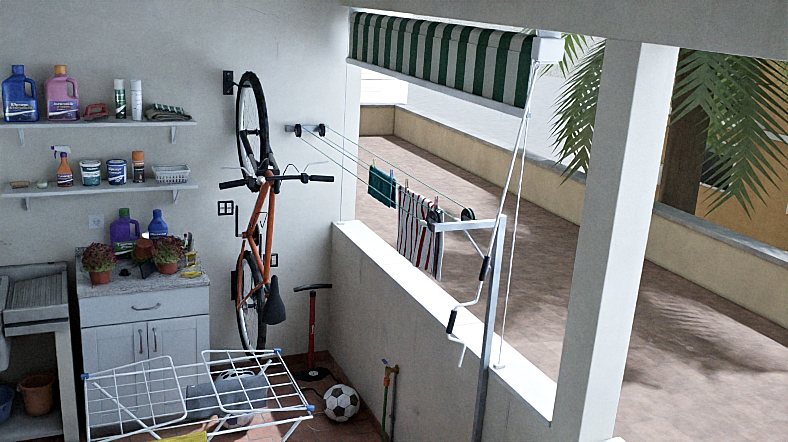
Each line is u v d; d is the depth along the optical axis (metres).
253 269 4.083
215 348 4.657
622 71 2.170
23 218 3.967
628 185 2.229
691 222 6.870
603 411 2.484
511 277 6.728
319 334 4.934
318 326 4.913
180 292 3.887
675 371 5.156
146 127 4.090
